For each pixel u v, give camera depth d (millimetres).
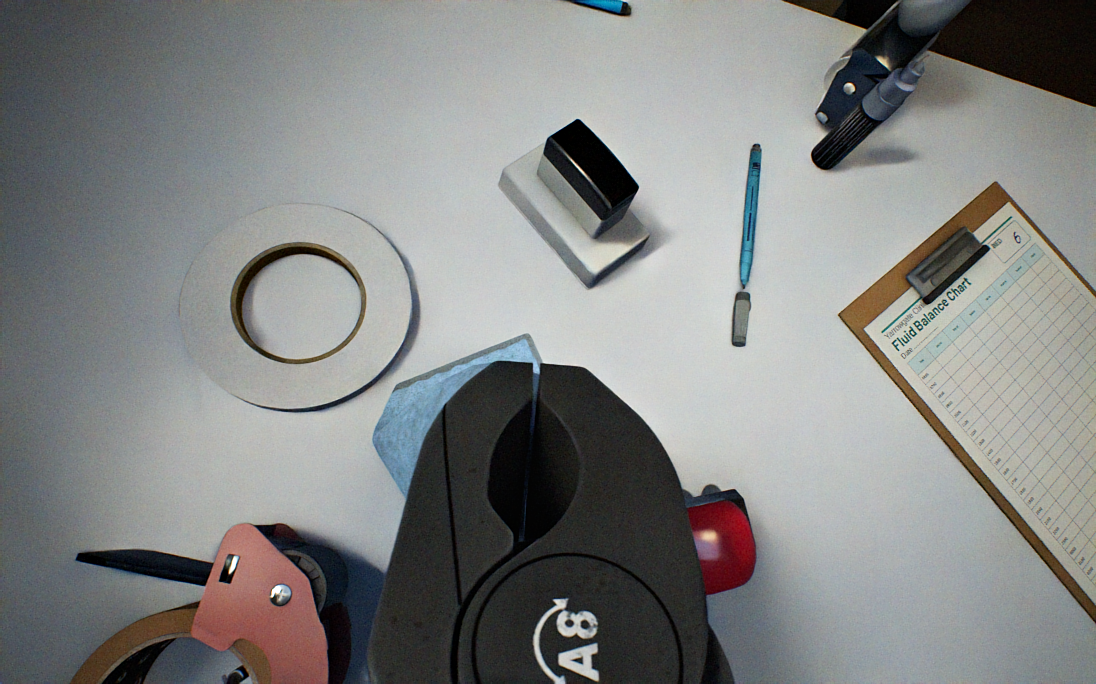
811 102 519
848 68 462
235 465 356
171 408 358
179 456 352
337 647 336
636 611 111
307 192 411
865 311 466
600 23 499
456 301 410
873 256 486
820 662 388
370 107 438
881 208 501
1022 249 512
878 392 452
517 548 134
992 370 472
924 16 430
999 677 408
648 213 457
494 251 425
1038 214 532
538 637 104
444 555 116
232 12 438
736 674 377
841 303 467
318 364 369
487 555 117
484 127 451
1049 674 415
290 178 412
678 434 413
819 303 464
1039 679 413
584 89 478
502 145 450
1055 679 415
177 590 333
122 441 348
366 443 373
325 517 357
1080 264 525
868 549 416
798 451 426
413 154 434
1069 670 419
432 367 394
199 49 425
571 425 154
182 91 414
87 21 415
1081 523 449
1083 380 486
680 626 109
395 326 385
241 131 414
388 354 379
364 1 462
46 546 328
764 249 468
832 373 449
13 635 314
